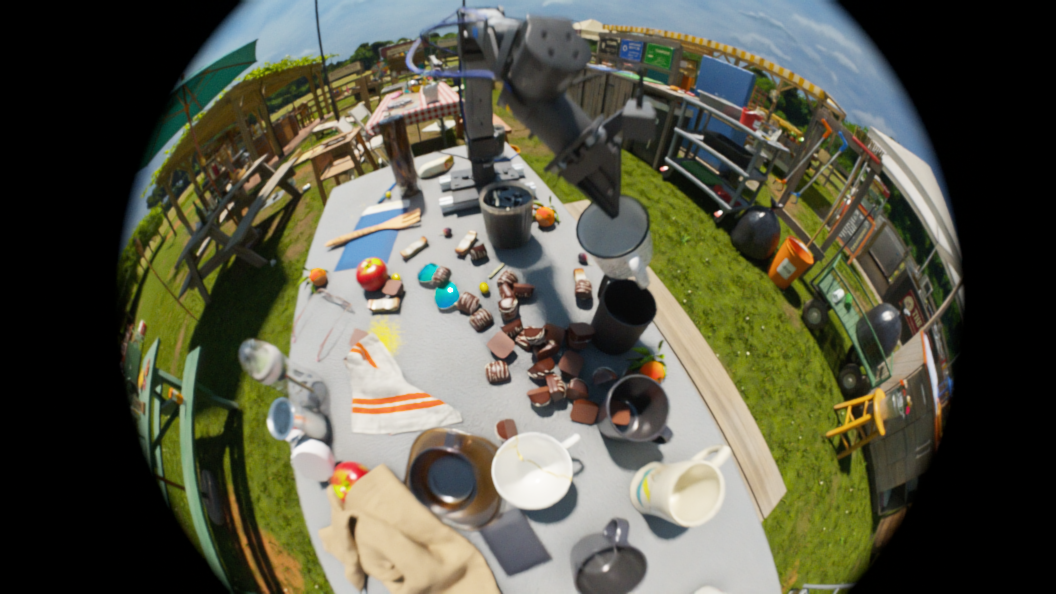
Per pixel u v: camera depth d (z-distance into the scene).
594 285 0.511
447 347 0.425
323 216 0.660
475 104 0.443
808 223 2.368
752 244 1.586
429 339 0.431
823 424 0.874
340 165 1.447
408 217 0.609
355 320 0.444
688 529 0.251
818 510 0.534
